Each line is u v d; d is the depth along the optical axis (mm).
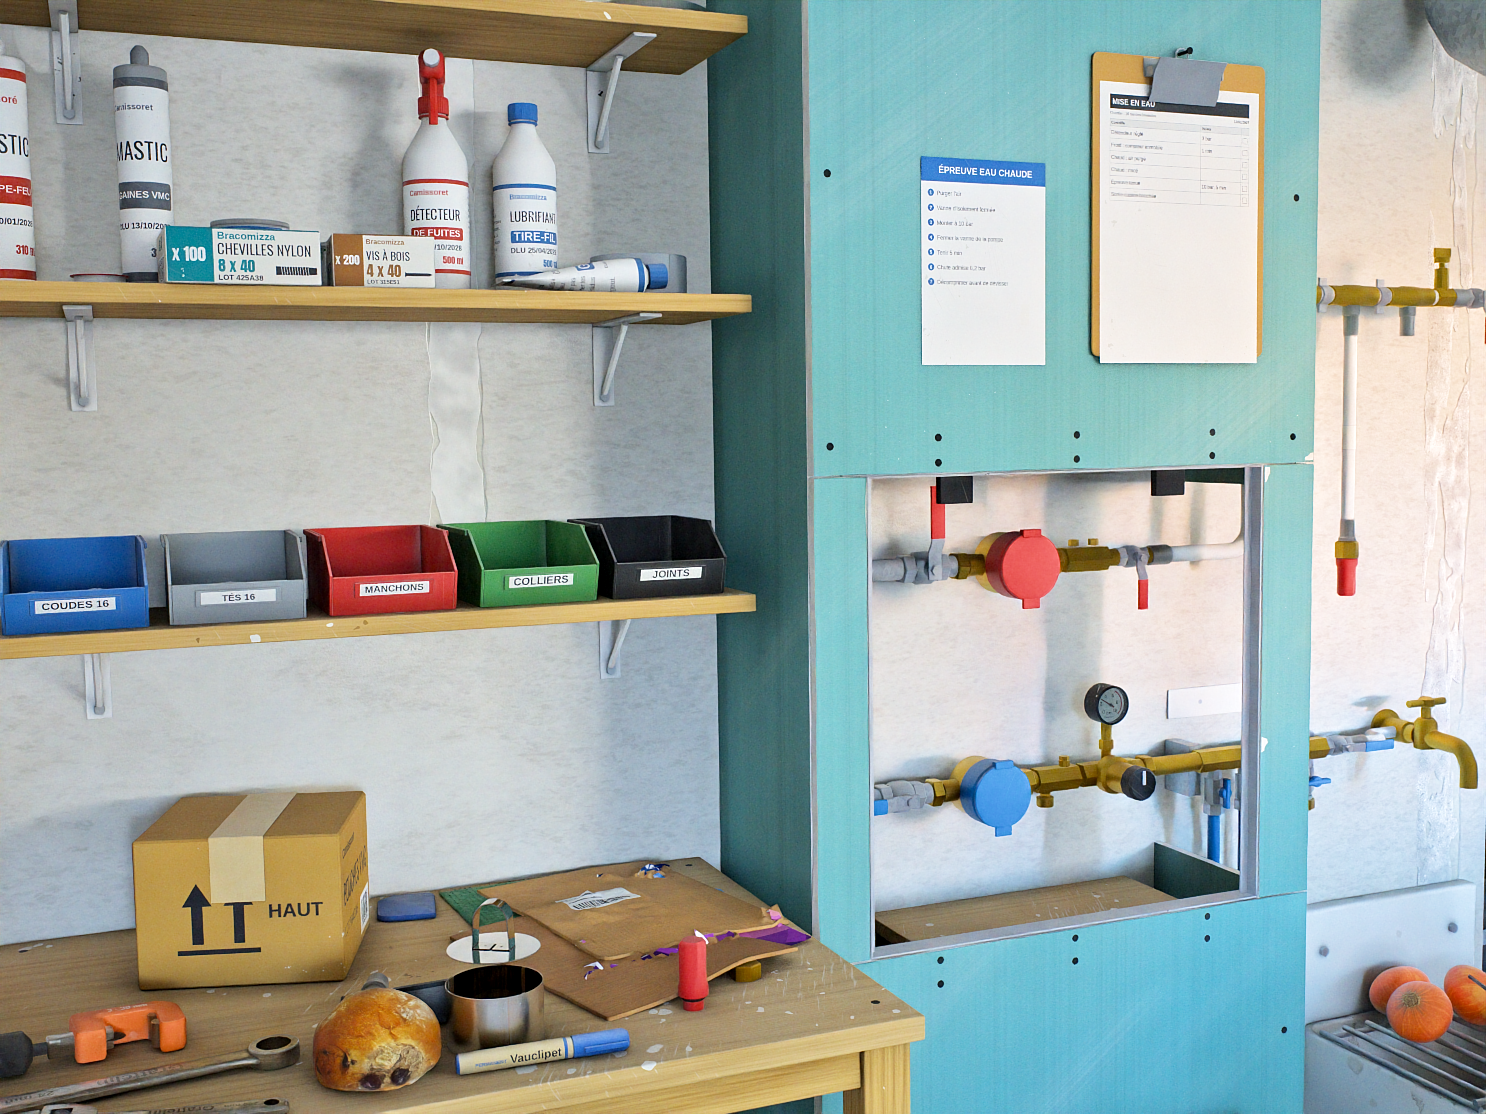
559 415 1734
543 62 1687
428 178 1567
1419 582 2236
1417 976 2151
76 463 1550
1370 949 2212
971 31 1587
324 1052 1194
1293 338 1773
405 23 1516
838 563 1573
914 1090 1653
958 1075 1672
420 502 1682
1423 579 2239
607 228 1740
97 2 1426
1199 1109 1802
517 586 1541
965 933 1694
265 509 1622
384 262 1461
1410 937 2239
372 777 1684
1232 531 2102
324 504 1644
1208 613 2097
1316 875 2202
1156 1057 1772
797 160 1555
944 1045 1663
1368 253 2157
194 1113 1138
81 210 1535
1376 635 2213
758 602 1702
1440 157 2196
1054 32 1624
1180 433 1722
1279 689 1802
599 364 1743
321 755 1662
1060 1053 1721
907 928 1868
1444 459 2238
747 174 1675
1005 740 1988
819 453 1556
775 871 1692
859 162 1550
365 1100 1178
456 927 1584
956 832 1971
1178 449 1723
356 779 1678
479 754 1728
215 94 1574
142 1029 1297
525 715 1744
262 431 1615
